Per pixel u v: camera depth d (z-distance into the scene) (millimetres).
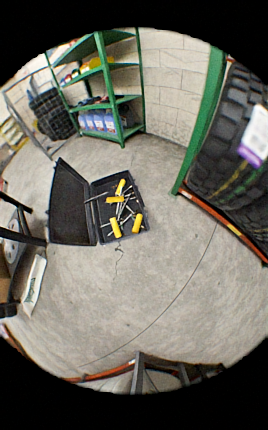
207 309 426
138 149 989
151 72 393
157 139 1041
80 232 539
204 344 267
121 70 438
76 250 677
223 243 590
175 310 469
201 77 251
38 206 872
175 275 566
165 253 625
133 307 508
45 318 427
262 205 173
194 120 647
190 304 470
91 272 615
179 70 281
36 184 1019
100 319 474
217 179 257
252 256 491
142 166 893
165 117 801
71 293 554
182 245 631
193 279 537
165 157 917
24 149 1968
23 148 2093
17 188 1114
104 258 646
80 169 970
